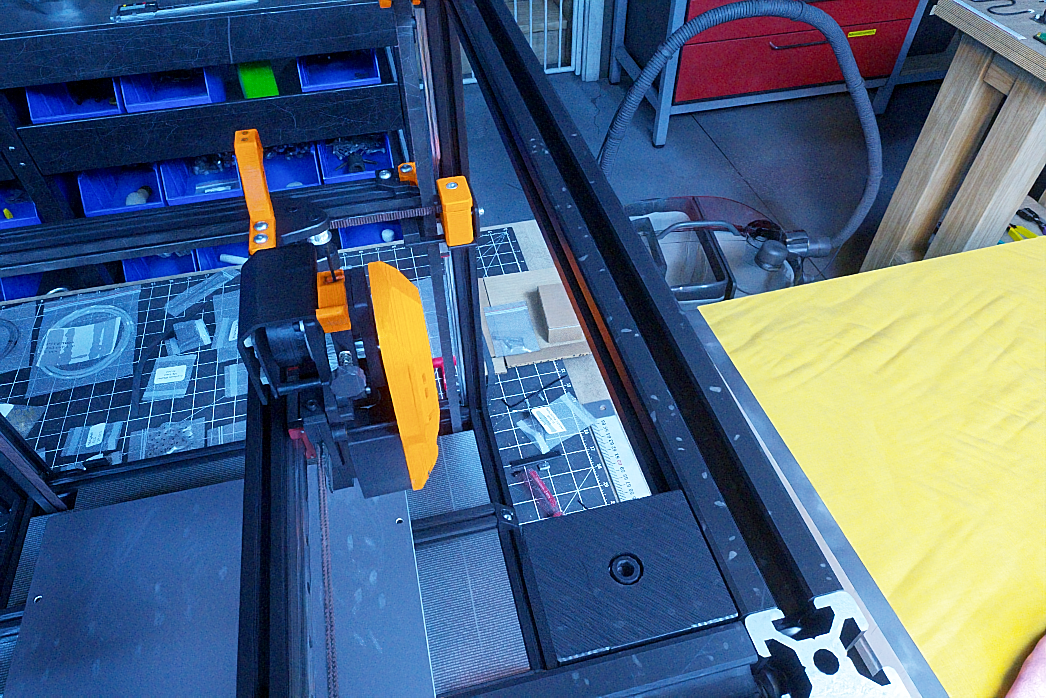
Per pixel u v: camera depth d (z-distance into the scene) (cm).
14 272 48.5
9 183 164.7
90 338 95.1
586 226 19.3
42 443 83.8
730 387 74.5
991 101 151.0
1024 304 82.8
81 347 93.9
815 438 69.8
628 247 18.6
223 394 88.8
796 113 288.3
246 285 34.1
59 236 48.8
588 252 18.5
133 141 132.6
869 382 74.7
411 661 52.1
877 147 158.9
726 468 14.5
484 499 66.1
